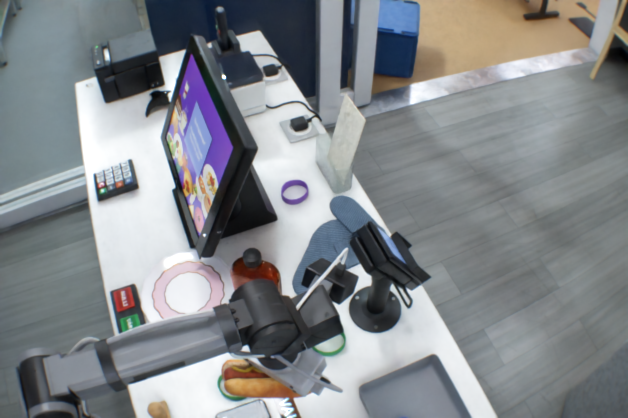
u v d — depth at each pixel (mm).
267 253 1140
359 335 1014
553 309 1989
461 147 2580
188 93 1063
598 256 2140
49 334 1961
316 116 1367
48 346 1926
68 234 2283
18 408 1737
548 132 2657
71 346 1931
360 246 847
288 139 1352
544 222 2274
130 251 1147
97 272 2155
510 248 2191
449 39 3206
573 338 1895
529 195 2377
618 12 2577
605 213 2296
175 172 1132
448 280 2103
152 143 1361
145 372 522
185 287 1081
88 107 1470
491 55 3104
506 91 2873
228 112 885
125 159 1328
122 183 1242
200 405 926
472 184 2425
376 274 840
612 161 2522
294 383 666
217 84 939
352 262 1115
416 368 959
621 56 3229
